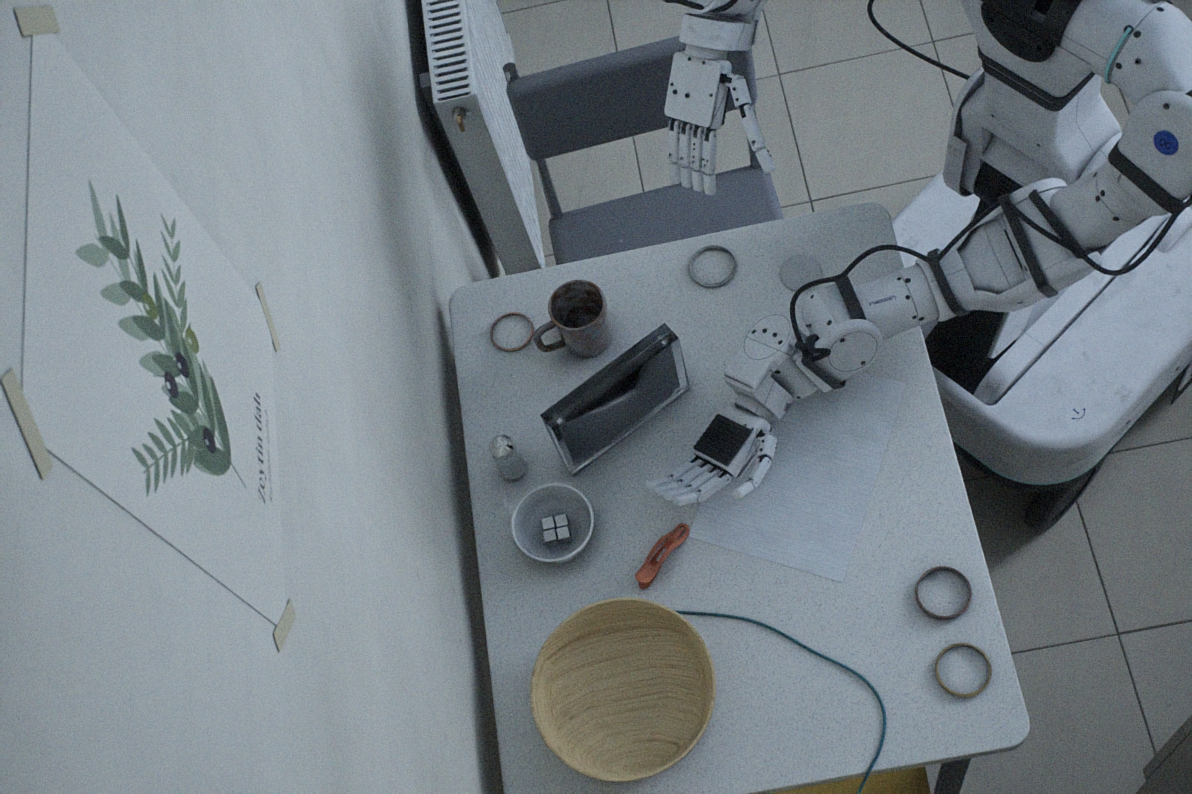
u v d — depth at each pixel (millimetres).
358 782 1294
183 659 961
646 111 2285
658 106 2281
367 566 1470
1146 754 2440
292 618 1198
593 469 1989
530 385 2058
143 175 1062
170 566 971
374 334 1708
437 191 2366
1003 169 2022
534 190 3109
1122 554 2588
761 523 1919
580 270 2126
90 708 818
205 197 1195
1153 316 2362
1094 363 2343
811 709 1807
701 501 1866
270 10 1527
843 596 1861
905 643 1824
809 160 3036
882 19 3160
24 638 760
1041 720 2489
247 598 1102
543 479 1994
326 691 1254
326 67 1737
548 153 2324
